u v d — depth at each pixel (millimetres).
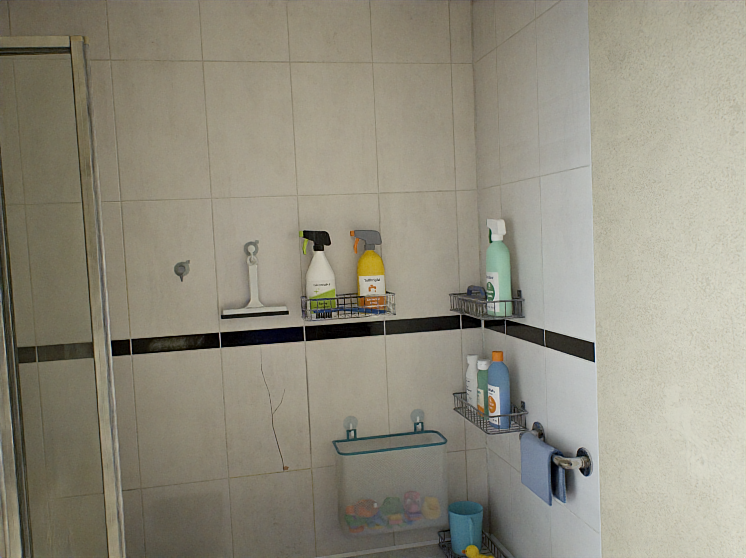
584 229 1539
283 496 2080
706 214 1147
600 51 1431
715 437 1158
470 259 2167
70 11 1878
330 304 1947
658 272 1283
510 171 1913
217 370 2016
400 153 2099
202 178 1977
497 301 1838
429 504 2079
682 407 1238
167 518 2010
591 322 1533
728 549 1144
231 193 1997
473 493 2214
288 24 2006
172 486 2008
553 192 1673
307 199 2046
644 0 1277
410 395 2150
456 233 2153
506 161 1936
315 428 2090
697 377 1194
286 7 2002
